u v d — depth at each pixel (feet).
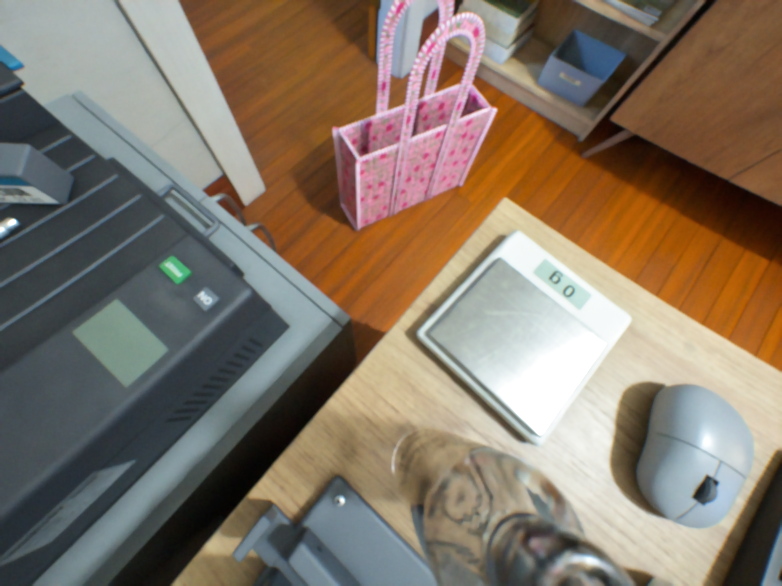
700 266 3.946
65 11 1.889
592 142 4.548
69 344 0.840
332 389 2.799
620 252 3.962
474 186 4.190
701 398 0.833
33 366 0.819
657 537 0.822
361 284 3.643
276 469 0.823
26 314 0.997
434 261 3.789
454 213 4.031
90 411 0.790
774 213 4.250
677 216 4.196
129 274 1.056
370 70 4.816
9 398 0.794
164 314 0.879
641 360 0.972
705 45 2.980
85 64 2.068
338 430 0.862
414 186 3.644
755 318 3.747
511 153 4.412
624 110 3.635
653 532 0.825
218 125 2.917
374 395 0.897
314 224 3.874
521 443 0.875
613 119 3.758
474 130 3.258
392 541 0.752
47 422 0.779
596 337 0.906
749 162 3.349
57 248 1.068
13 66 1.141
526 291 0.943
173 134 2.721
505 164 4.342
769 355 3.608
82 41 2.002
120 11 2.045
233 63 4.707
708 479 0.773
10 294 1.015
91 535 1.110
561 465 0.862
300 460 0.833
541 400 0.840
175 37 2.268
